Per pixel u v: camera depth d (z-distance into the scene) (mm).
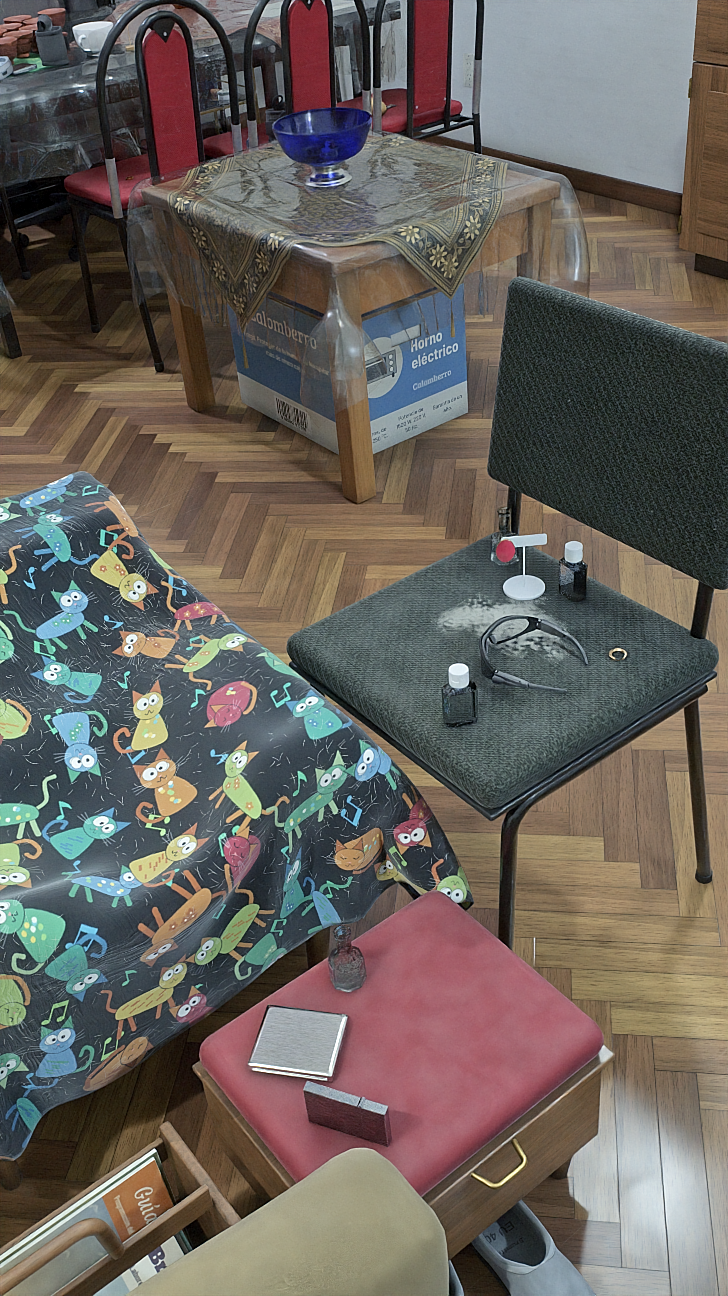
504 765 1495
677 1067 1700
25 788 1580
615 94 4461
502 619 1668
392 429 3199
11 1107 1468
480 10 3858
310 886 1630
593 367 1642
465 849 2057
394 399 3158
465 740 1537
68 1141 1687
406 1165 1287
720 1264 1485
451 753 1524
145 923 1428
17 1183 1634
